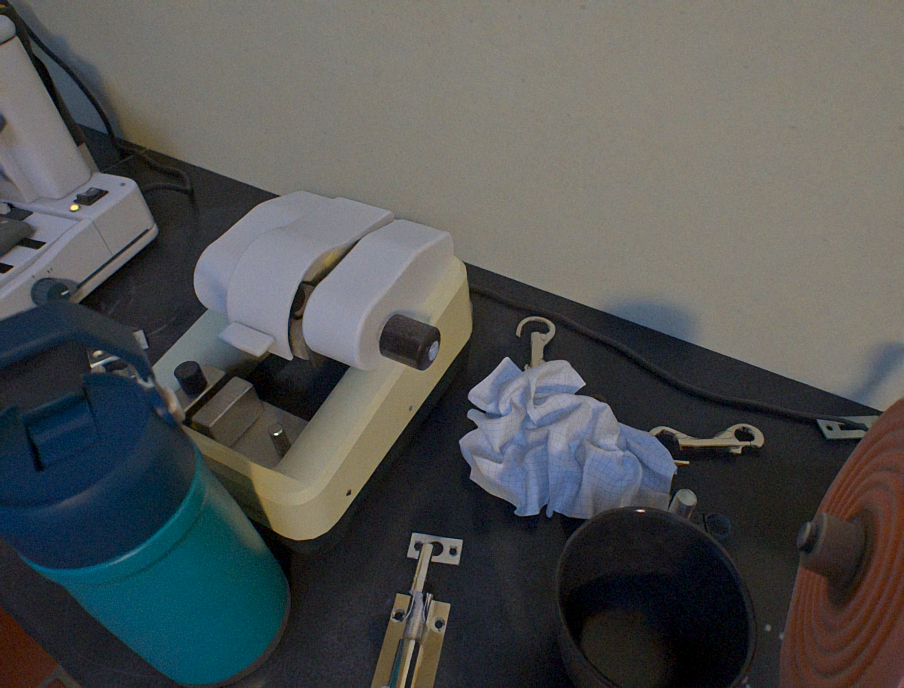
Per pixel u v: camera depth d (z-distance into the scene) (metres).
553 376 0.416
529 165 0.456
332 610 0.339
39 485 0.189
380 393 0.344
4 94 0.471
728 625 0.264
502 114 0.440
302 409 0.423
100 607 0.226
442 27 0.421
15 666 1.064
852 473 0.268
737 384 0.449
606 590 0.326
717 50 0.337
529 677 0.311
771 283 0.411
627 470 0.368
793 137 0.345
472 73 0.432
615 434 0.374
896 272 0.362
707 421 0.426
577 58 0.383
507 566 0.354
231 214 0.637
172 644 0.254
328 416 0.335
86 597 0.222
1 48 0.461
